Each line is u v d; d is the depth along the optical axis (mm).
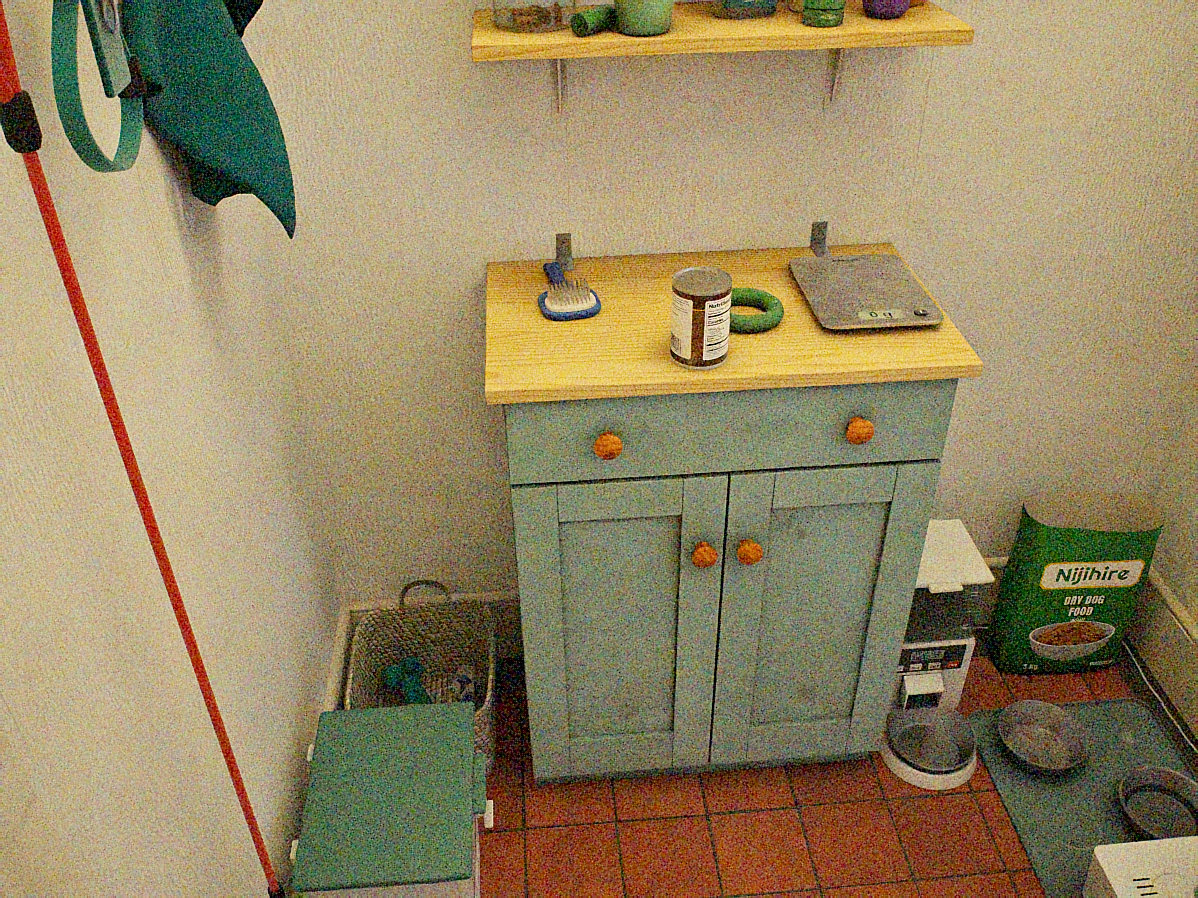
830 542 1519
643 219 1597
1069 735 1871
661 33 1266
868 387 1363
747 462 1417
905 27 1284
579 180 1554
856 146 1557
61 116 777
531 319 1455
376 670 1990
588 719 1696
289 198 1206
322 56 1423
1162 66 1522
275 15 1388
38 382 816
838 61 1465
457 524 1906
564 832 1755
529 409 1340
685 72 1475
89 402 910
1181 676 1925
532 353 1376
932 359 1347
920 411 1391
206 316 1258
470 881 1403
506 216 1577
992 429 1879
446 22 1411
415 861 1338
